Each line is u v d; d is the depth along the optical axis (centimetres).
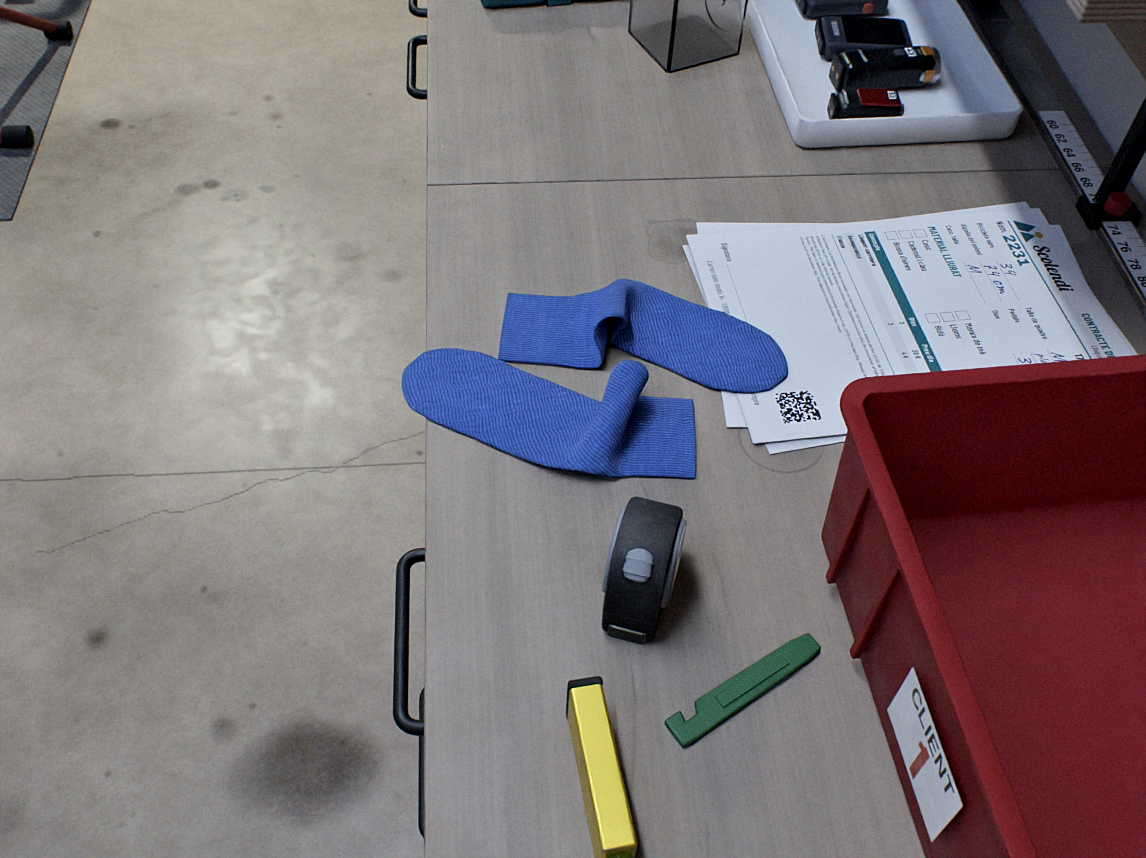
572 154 92.9
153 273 210.3
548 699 61.8
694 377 77.0
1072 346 80.1
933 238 87.1
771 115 97.3
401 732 154.2
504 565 67.2
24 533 172.7
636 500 63.3
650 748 60.2
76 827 144.5
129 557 170.6
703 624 65.1
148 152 233.3
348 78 252.6
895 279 83.9
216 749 151.8
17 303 204.1
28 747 151.0
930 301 82.5
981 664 63.6
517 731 60.5
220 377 194.4
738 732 60.9
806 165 93.0
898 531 54.0
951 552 68.4
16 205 220.7
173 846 143.4
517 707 61.4
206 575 169.0
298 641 162.5
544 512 69.8
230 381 193.8
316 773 150.1
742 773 59.4
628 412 71.4
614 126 95.5
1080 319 81.9
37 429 185.7
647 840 57.0
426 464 71.9
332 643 162.5
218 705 155.8
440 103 96.8
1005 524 69.9
